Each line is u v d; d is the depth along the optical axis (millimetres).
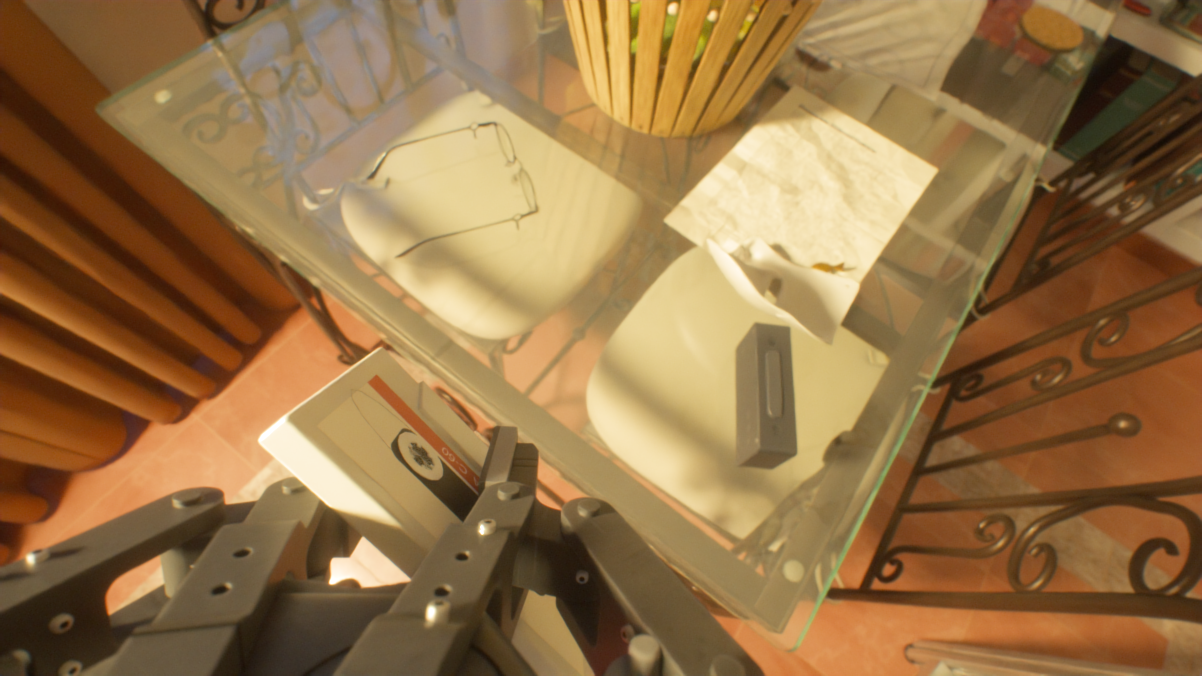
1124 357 543
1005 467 1329
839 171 661
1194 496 1344
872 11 797
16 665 81
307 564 120
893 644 1142
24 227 745
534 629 133
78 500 1111
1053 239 917
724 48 513
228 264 1100
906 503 736
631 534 114
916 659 1094
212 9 658
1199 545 370
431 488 137
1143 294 576
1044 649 1166
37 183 807
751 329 500
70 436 1021
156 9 863
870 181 659
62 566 91
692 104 596
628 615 94
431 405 167
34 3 748
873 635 1146
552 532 121
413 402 162
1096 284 1590
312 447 112
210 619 74
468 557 96
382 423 139
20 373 939
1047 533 1271
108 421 1106
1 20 635
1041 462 1343
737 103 629
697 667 82
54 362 888
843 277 597
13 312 860
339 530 130
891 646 1140
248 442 1189
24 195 731
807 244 611
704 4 461
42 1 753
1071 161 1604
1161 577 1253
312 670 77
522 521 115
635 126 651
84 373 941
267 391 1238
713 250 498
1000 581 1216
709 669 82
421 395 167
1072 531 1279
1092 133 1524
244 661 76
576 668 137
